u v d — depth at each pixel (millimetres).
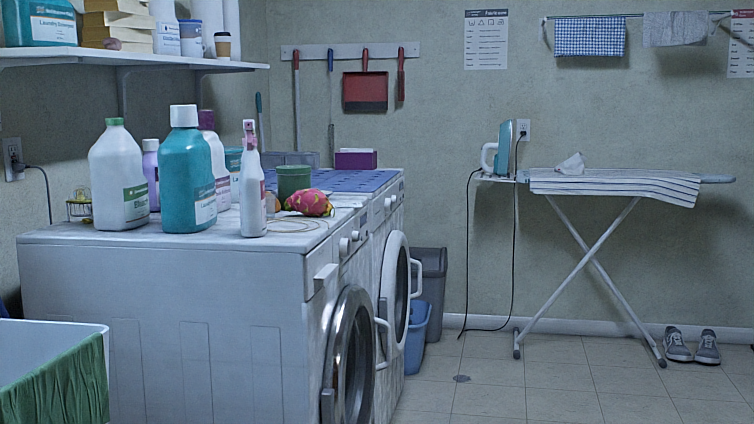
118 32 2003
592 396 2964
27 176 1901
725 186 3425
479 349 3510
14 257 1858
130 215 1678
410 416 2805
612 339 3623
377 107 3648
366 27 3622
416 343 3166
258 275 1539
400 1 3564
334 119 3746
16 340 1368
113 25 1992
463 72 3569
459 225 3721
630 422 2732
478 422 2748
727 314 3537
